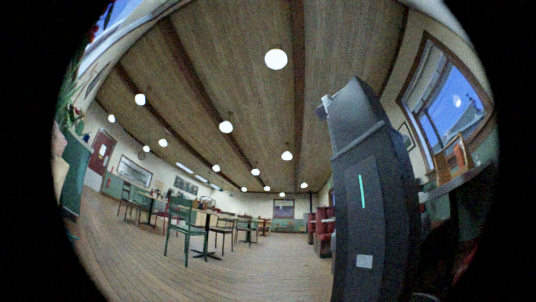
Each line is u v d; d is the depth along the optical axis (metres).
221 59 1.742
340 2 0.865
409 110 1.367
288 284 1.003
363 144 0.317
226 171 6.181
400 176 0.199
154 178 4.875
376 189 0.249
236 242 3.243
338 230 0.325
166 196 5.224
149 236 1.415
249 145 4.018
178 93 2.262
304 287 0.911
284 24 1.280
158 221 3.099
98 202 1.106
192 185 7.808
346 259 0.257
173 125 3.207
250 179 7.012
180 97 2.364
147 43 1.121
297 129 2.999
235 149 3.936
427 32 0.408
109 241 0.444
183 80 2.005
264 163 5.103
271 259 1.990
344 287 0.213
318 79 2.026
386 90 1.787
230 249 2.387
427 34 0.429
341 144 0.425
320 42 1.458
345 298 0.186
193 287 0.629
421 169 1.111
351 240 0.268
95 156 1.786
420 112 1.148
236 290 0.785
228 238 3.794
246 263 1.640
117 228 0.871
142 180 5.833
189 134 3.599
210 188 9.961
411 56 0.926
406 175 0.207
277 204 9.110
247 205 9.219
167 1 0.446
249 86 2.237
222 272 1.140
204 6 0.932
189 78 1.831
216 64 1.813
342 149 0.394
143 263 0.581
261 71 1.969
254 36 1.445
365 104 0.340
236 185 8.145
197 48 1.507
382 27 0.967
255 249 2.729
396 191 0.200
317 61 1.738
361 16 0.951
